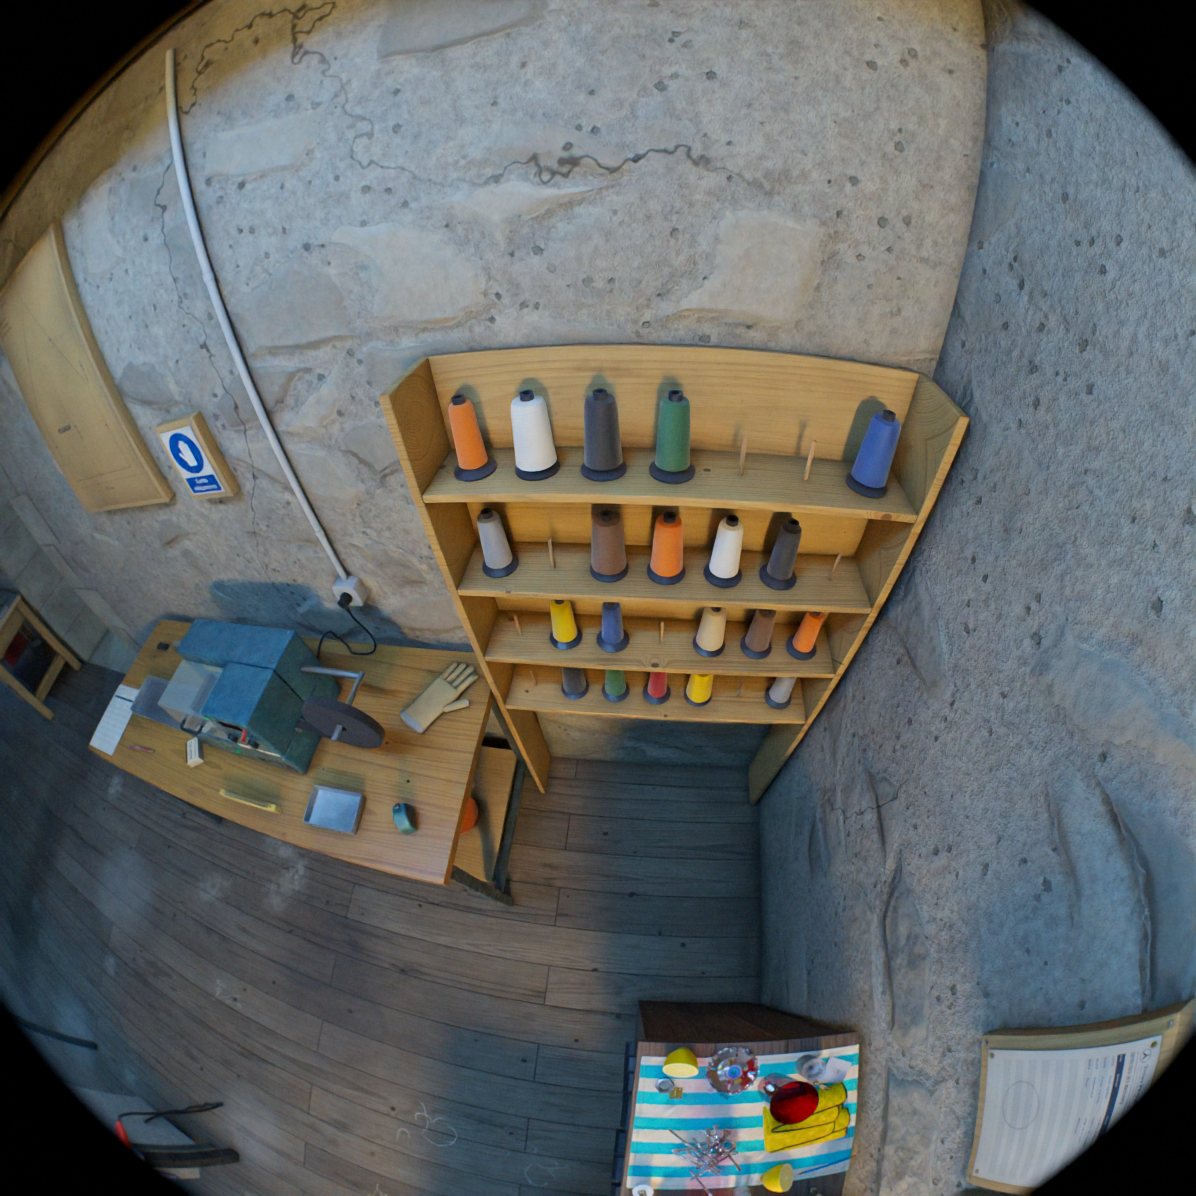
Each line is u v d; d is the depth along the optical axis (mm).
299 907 1560
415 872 983
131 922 1315
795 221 550
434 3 296
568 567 1022
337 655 1427
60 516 1177
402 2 284
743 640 1171
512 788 1977
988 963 403
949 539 681
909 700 790
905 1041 504
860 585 954
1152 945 166
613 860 1756
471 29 344
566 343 751
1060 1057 184
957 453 643
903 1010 550
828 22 289
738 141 471
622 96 436
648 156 505
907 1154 320
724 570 944
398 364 791
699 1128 507
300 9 239
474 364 770
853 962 787
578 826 1858
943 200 462
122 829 1652
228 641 1094
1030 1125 148
